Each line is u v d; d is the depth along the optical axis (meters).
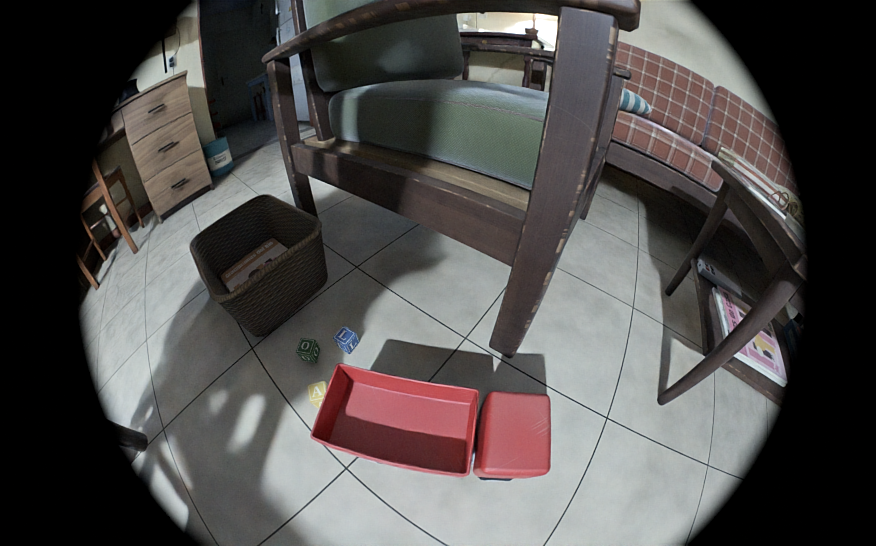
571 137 0.208
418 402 0.355
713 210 0.397
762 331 0.274
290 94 0.500
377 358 0.470
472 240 0.384
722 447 0.247
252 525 0.199
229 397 0.364
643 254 0.738
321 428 0.281
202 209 0.926
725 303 0.346
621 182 1.230
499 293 0.599
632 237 0.809
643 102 0.672
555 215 0.268
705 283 0.410
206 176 1.004
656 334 0.501
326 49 0.402
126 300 0.475
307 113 2.028
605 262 0.695
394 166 0.427
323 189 0.978
